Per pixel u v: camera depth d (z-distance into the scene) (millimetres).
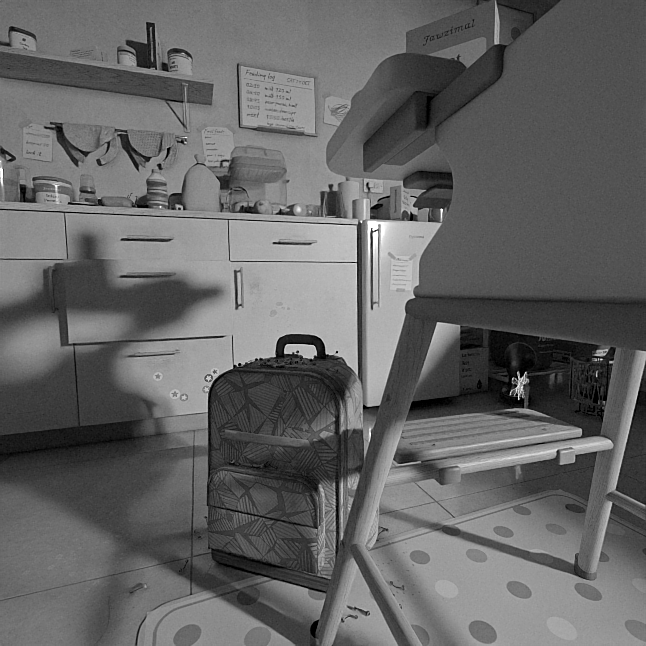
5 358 1235
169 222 1362
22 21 1559
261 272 1481
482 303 310
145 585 700
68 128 1583
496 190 300
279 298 1512
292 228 1508
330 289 1578
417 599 666
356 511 495
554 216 250
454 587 692
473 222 329
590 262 227
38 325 1258
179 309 1344
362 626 615
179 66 1632
